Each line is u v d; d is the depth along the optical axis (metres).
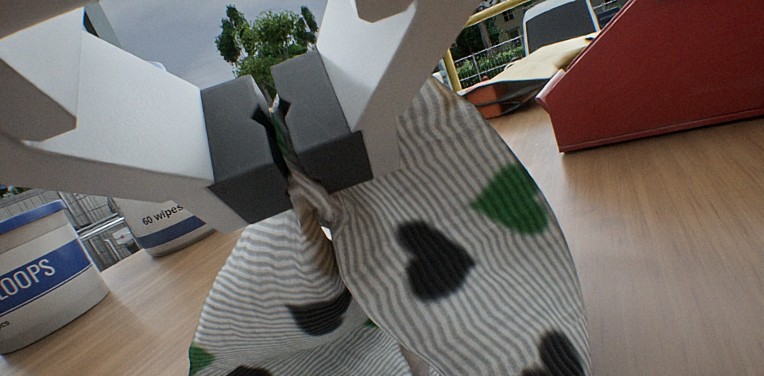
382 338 0.127
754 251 0.103
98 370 0.193
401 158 0.080
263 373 0.121
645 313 0.098
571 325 0.075
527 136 0.301
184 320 0.213
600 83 0.203
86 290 0.312
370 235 0.071
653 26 0.181
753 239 0.107
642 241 0.126
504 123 0.377
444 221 0.081
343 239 0.068
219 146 0.052
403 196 0.080
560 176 0.203
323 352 0.127
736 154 0.154
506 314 0.072
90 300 0.313
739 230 0.113
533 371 0.066
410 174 0.081
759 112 0.173
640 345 0.090
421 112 0.076
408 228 0.078
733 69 0.172
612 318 0.101
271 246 0.076
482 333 0.068
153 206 0.381
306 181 0.057
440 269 0.075
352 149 0.054
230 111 0.055
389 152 0.057
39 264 0.285
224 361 0.105
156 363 0.177
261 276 0.079
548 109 0.223
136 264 0.416
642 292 0.105
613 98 0.203
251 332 0.089
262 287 0.080
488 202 0.080
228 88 0.057
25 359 0.253
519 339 0.069
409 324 0.068
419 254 0.075
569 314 0.077
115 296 0.321
